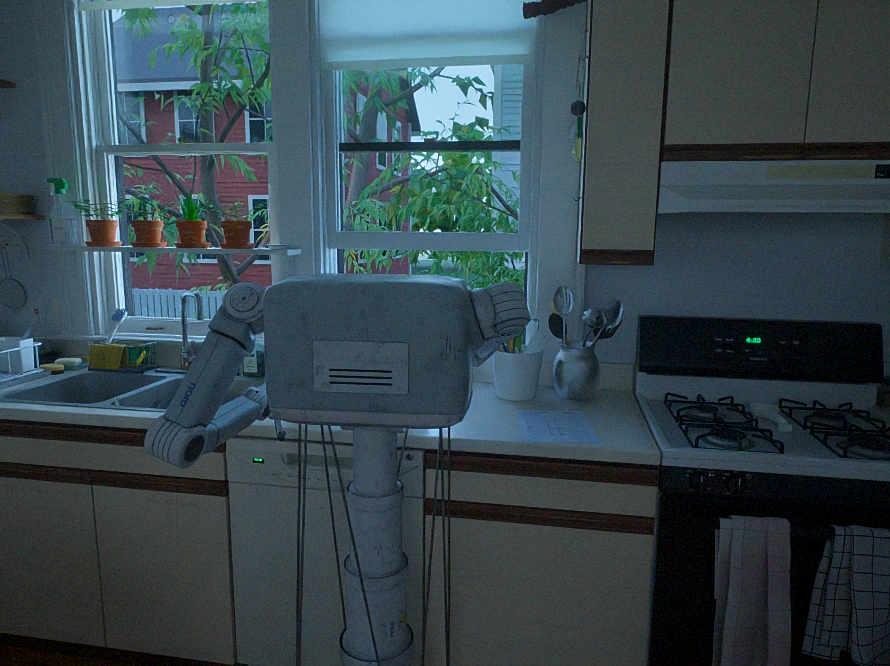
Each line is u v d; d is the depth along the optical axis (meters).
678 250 2.137
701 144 1.767
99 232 2.367
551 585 1.718
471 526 1.732
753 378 2.095
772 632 1.512
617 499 1.648
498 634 1.770
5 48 2.452
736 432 1.713
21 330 2.646
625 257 1.866
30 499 1.979
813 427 1.772
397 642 1.402
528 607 1.741
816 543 1.557
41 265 2.579
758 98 1.725
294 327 1.217
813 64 1.689
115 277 2.592
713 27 1.717
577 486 1.661
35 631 2.061
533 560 1.716
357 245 2.380
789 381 2.059
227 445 1.825
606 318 2.048
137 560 1.945
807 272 2.077
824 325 2.021
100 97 2.519
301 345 1.221
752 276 2.109
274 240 2.435
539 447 1.641
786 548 1.495
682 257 2.138
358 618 1.375
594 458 1.620
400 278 1.247
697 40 1.728
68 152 2.457
